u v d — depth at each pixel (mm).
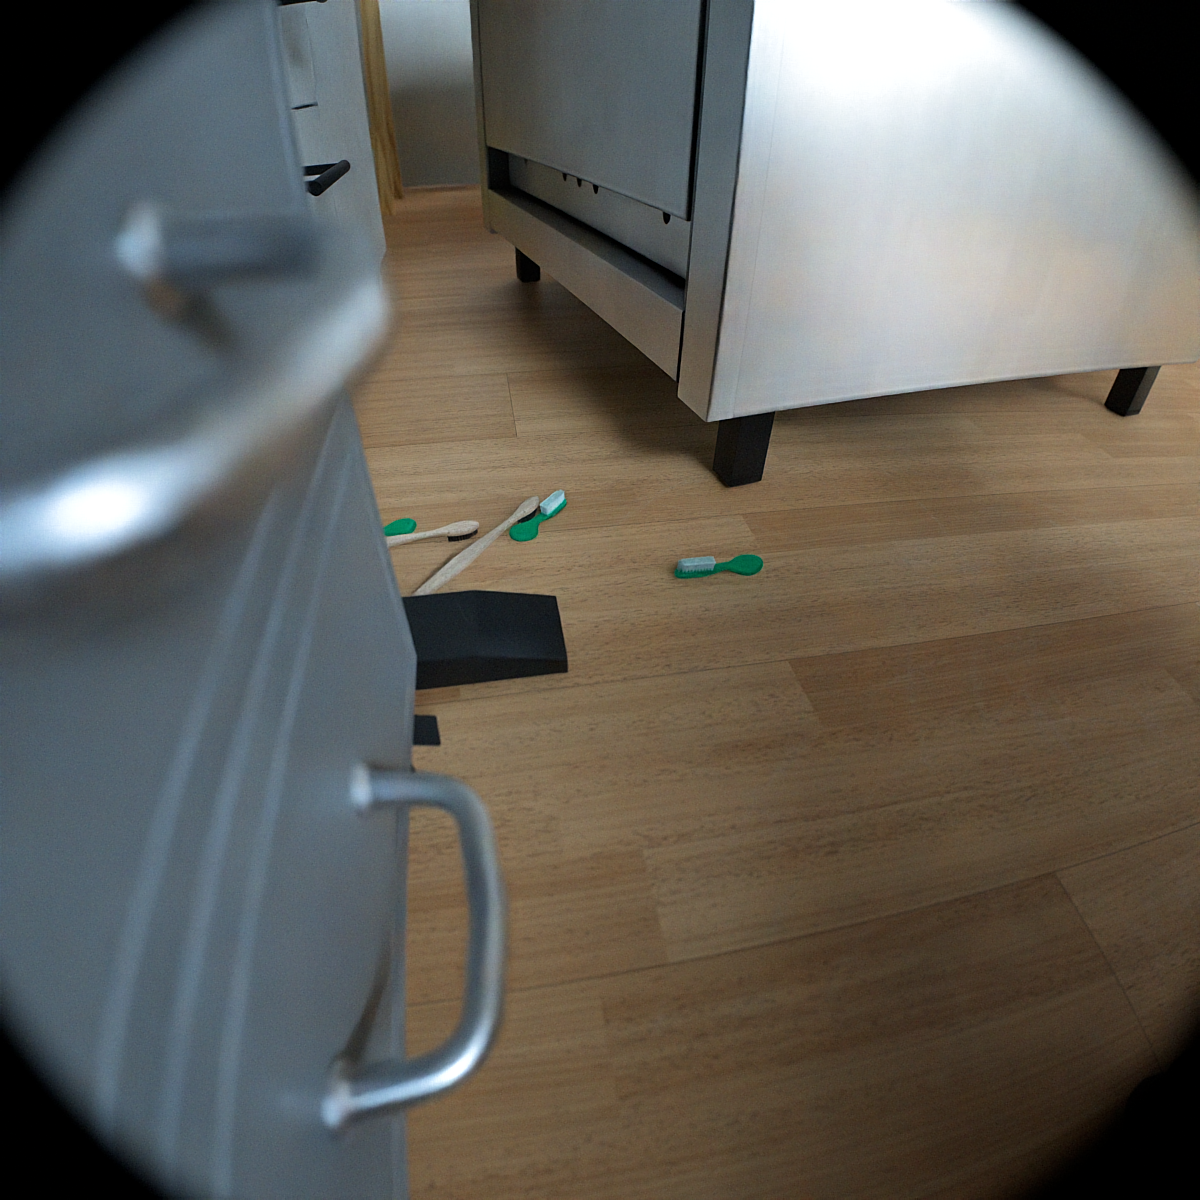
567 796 388
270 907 132
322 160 670
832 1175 245
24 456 71
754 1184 244
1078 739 421
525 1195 241
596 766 404
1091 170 516
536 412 781
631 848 364
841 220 476
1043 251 562
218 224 99
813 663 474
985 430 777
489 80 914
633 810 382
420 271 1279
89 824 77
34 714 69
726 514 620
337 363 59
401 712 313
